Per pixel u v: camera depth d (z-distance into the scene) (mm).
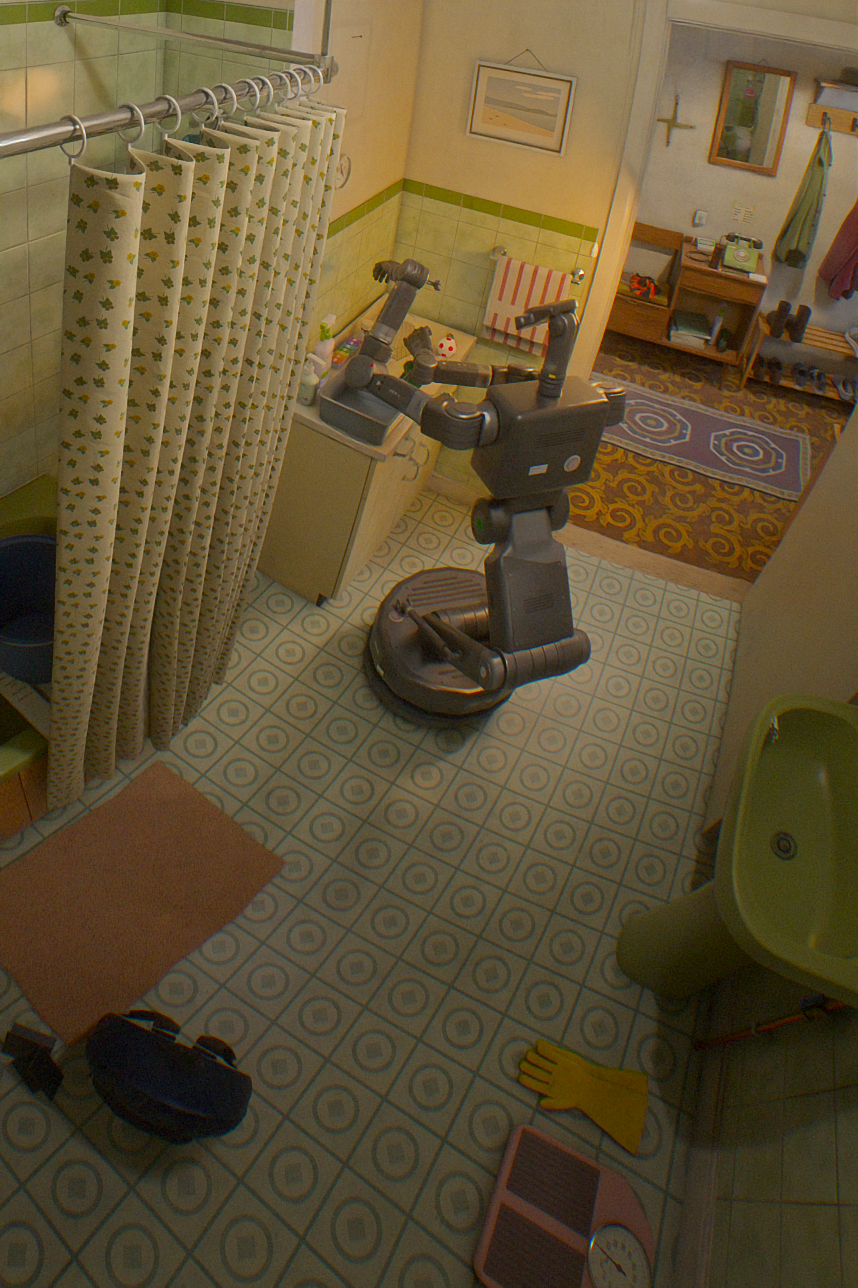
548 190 2049
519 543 1283
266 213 898
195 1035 502
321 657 1650
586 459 1292
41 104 1655
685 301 3141
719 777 829
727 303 2957
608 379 3009
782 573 1251
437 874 855
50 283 1770
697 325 2948
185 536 971
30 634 1248
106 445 772
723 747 923
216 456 981
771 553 1613
